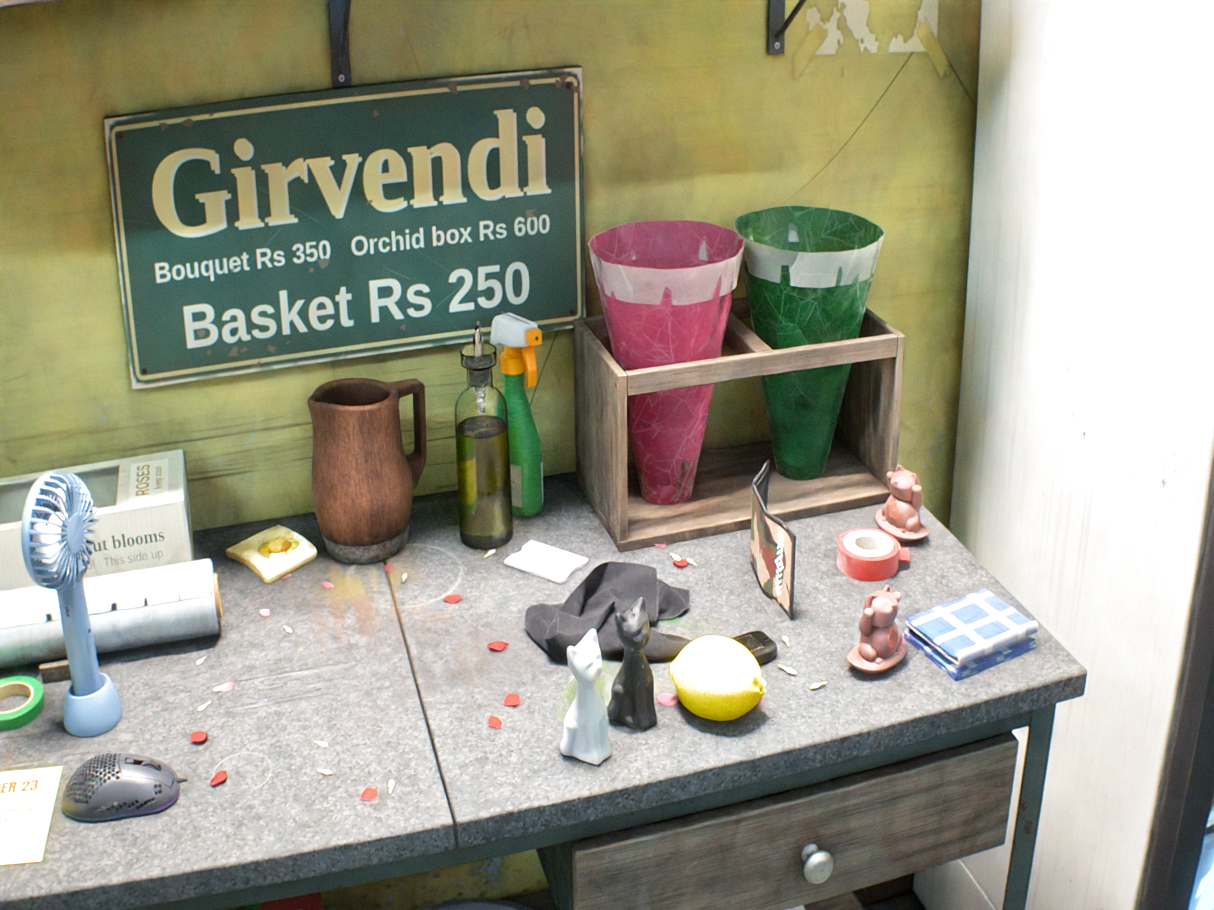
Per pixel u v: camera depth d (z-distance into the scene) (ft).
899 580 5.296
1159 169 4.857
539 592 5.258
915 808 4.704
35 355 5.275
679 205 5.950
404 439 5.909
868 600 4.671
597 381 5.555
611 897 4.407
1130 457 5.255
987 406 6.331
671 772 4.277
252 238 5.374
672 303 5.283
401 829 4.037
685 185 5.928
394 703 4.614
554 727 4.494
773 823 4.516
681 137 5.849
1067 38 5.325
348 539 5.388
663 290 5.253
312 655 4.872
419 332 5.727
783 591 5.091
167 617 4.800
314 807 4.119
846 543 5.373
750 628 5.014
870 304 6.408
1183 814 5.093
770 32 5.792
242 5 5.100
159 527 5.098
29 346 5.255
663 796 4.284
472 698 4.641
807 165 6.074
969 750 4.724
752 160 5.985
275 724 4.498
